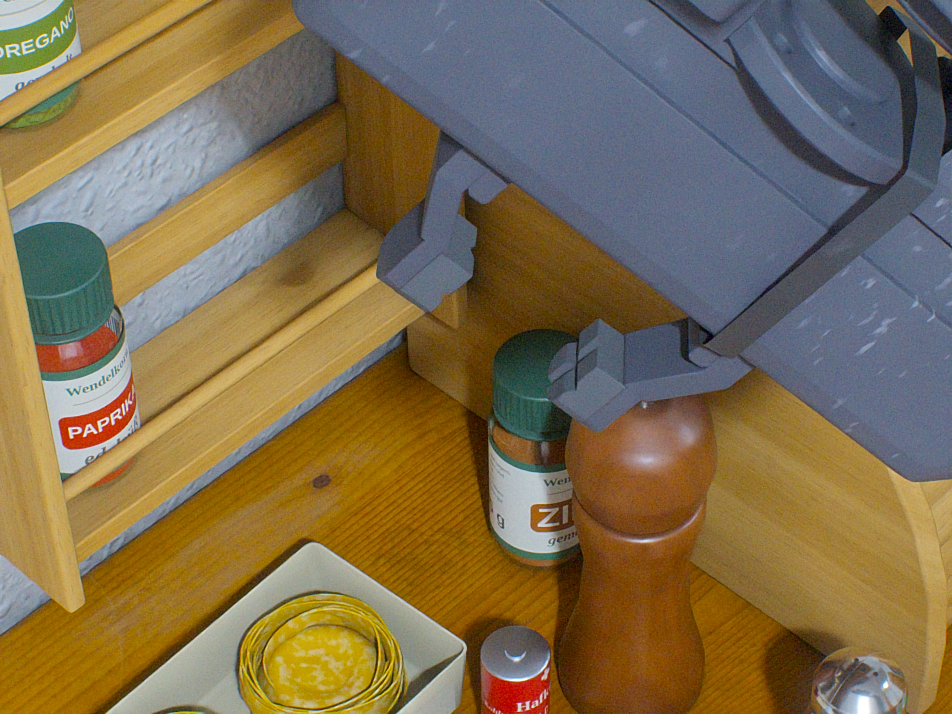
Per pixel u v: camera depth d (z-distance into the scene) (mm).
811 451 901
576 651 932
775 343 543
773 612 976
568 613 984
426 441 1052
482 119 509
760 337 542
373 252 997
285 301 977
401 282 551
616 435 845
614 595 898
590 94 504
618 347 575
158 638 977
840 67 500
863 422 557
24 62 765
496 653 908
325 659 940
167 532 1017
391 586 995
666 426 845
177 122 917
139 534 1027
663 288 536
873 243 511
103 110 794
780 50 490
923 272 532
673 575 891
